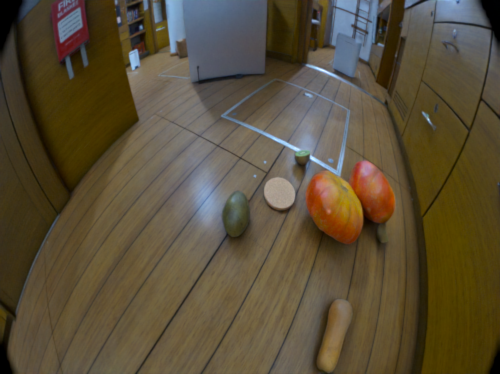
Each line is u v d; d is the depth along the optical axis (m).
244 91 0.952
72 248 0.345
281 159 0.595
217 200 0.489
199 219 0.452
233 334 0.298
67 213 0.425
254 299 0.341
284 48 1.396
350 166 0.593
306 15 1.163
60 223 0.390
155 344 0.268
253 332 0.302
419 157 0.439
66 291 0.254
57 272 0.272
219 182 0.528
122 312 0.286
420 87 0.438
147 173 0.554
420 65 0.416
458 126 0.169
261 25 0.908
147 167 0.573
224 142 0.647
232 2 0.771
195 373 0.245
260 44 0.998
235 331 0.302
